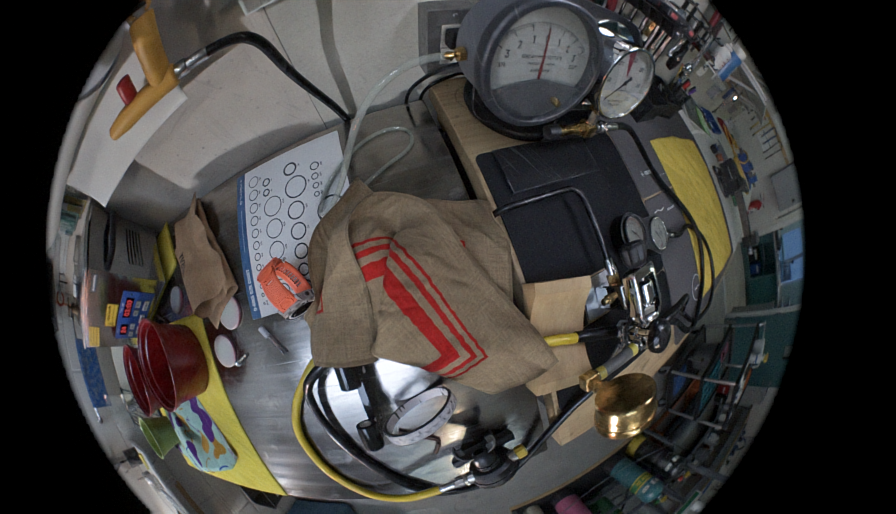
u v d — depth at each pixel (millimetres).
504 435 242
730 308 1100
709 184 318
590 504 654
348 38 209
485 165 301
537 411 265
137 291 202
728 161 255
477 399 271
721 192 326
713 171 339
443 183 321
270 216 312
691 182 312
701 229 291
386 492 237
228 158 307
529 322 246
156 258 271
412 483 235
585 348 240
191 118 185
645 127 333
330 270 248
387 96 345
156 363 202
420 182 321
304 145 333
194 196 291
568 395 246
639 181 305
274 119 289
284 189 319
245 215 313
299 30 166
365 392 237
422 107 346
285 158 329
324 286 251
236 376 267
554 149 299
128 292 177
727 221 307
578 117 245
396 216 270
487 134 314
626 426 96
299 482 232
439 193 318
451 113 321
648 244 258
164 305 281
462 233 296
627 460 764
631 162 311
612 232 281
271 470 233
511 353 238
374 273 231
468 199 317
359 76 282
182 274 268
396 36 229
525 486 940
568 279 239
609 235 286
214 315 279
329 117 343
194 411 234
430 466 249
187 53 94
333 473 234
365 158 328
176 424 201
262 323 285
